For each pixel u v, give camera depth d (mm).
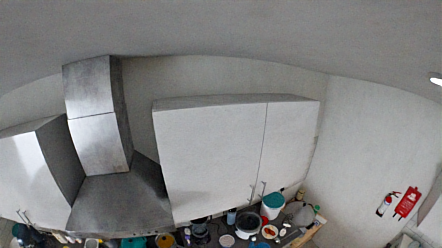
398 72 268
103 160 575
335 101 1367
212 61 874
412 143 544
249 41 444
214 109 629
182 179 683
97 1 105
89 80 453
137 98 775
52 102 531
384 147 845
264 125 769
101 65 458
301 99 905
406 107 592
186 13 216
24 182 297
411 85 325
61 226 453
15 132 270
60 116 535
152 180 736
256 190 941
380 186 847
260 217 1197
